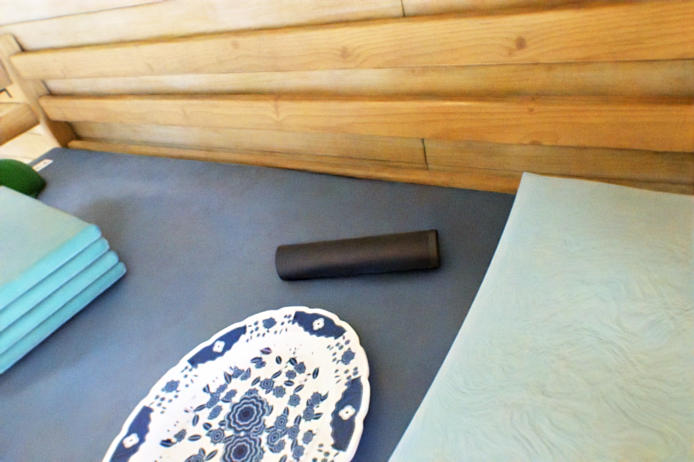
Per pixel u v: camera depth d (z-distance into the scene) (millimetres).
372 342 593
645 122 629
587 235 447
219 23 946
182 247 860
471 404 354
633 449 297
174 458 523
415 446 360
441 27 681
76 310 772
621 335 355
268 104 947
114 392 633
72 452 573
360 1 774
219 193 970
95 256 775
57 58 1204
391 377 549
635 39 575
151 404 563
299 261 678
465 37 673
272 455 499
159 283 798
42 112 1414
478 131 759
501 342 394
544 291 416
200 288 762
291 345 601
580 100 662
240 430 531
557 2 639
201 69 975
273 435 517
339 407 504
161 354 668
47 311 731
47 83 1414
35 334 729
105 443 572
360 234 765
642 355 342
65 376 679
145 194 1052
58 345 735
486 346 400
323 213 836
